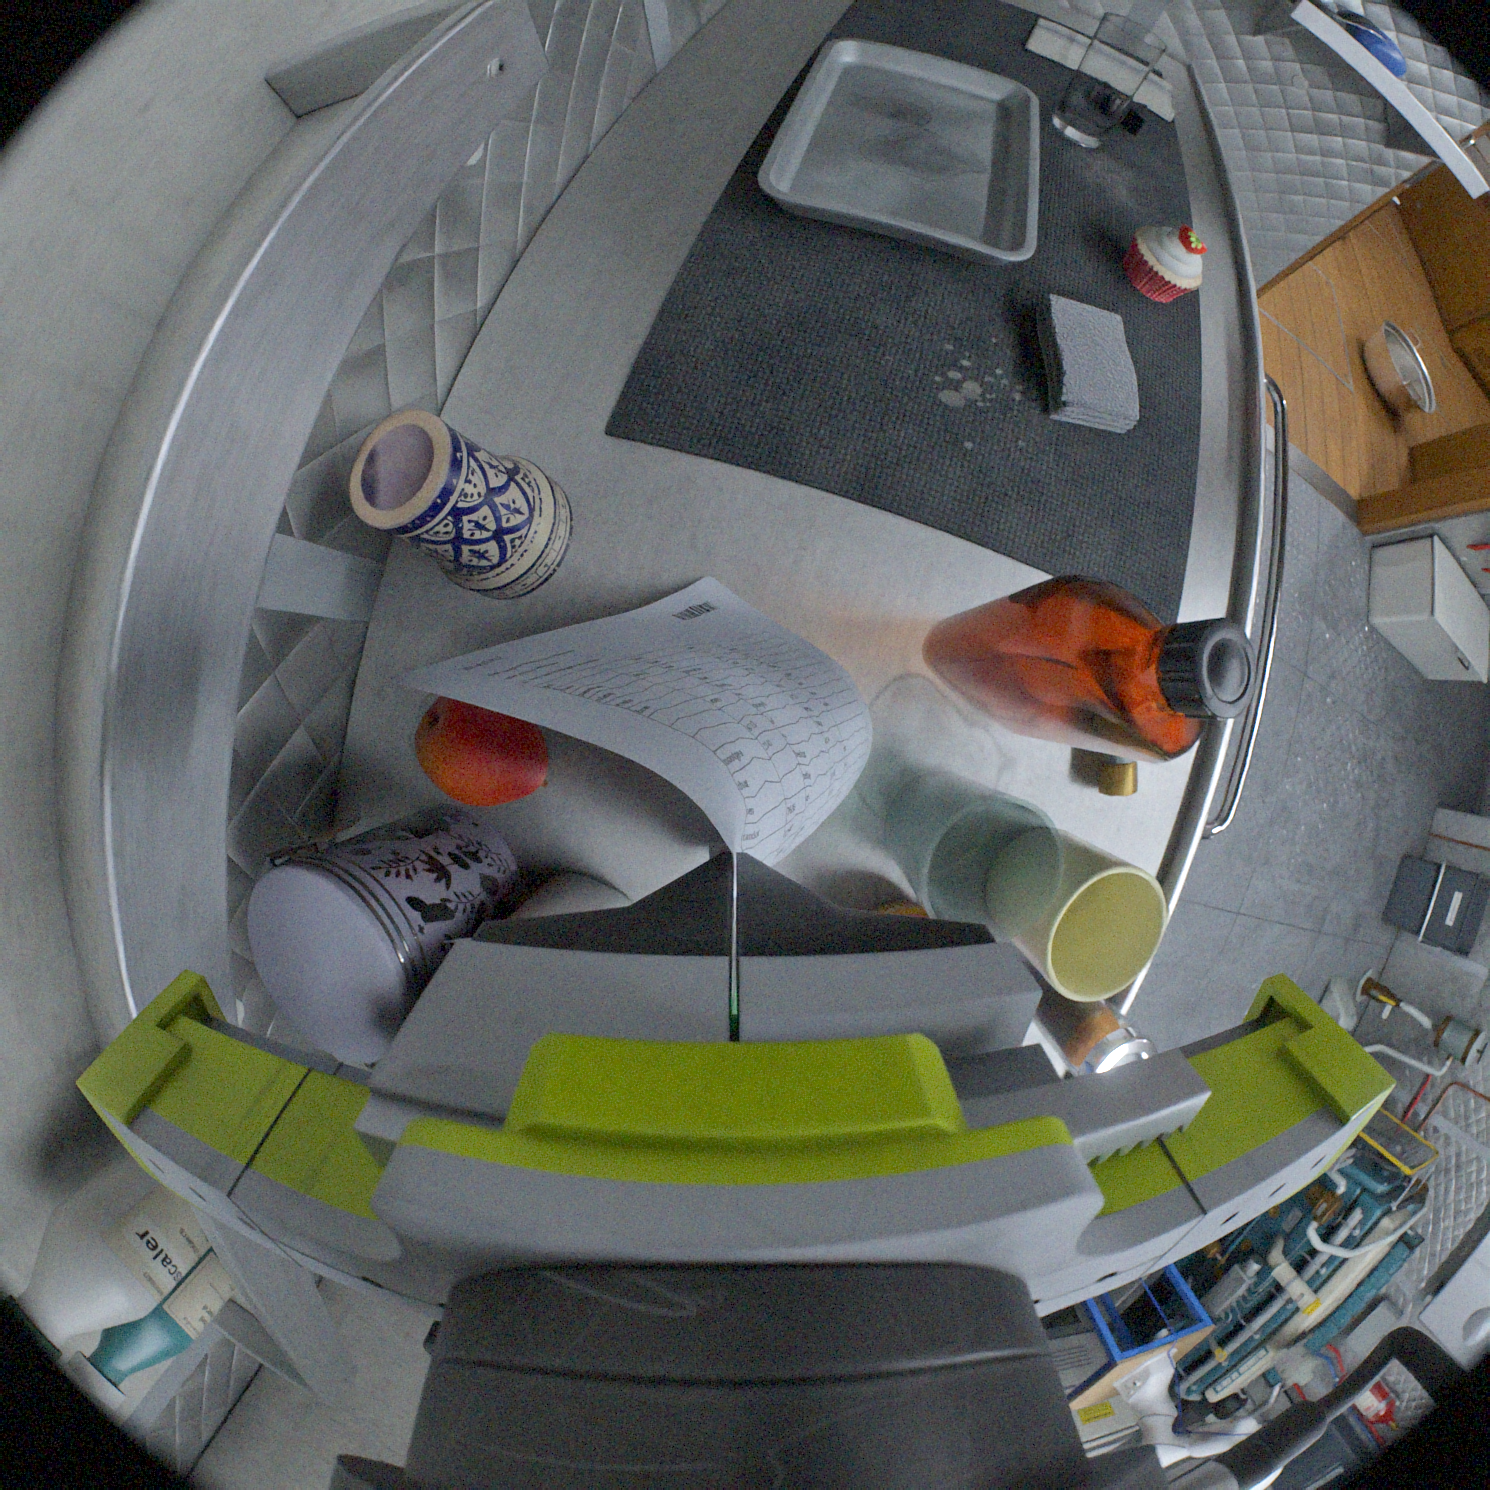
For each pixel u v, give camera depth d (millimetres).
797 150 311
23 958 79
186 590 89
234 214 92
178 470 74
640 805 354
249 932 204
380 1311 296
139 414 98
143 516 69
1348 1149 797
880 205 318
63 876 109
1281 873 1263
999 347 331
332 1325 139
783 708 204
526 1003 58
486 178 242
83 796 107
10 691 79
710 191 324
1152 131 305
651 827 355
